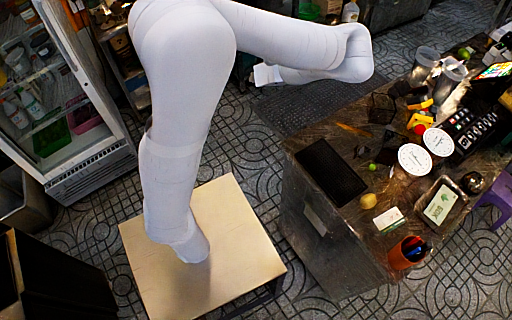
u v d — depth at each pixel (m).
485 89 1.054
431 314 1.398
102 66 2.030
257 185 1.875
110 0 1.585
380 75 2.407
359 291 0.973
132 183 1.899
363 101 1.014
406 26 2.879
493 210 1.710
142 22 0.231
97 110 1.453
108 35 1.465
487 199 1.550
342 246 0.909
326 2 2.475
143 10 0.233
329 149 0.899
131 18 0.246
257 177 1.906
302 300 1.493
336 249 0.971
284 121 2.139
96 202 1.824
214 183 0.952
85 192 1.766
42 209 1.637
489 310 1.363
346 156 0.891
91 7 1.531
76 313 0.998
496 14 2.177
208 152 2.018
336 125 0.956
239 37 0.328
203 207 0.907
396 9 2.534
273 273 0.795
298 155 0.889
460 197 0.798
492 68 0.999
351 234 0.781
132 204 1.816
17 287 0.739
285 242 1.673
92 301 1.149
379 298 1.474
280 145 0.920
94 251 1.642
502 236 1.605
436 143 0.718
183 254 0.725
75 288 1.072
